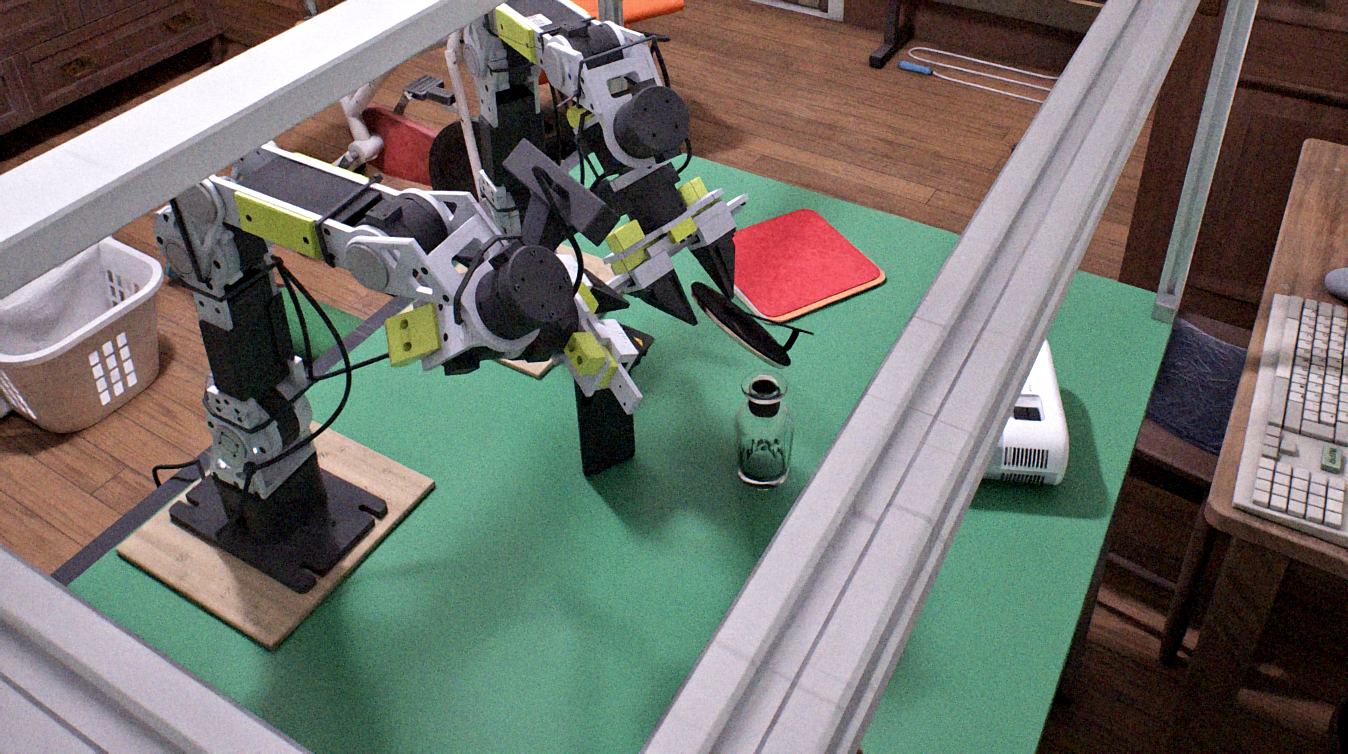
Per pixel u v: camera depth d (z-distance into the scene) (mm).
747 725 216
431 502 1261
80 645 225
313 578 1155
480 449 1328
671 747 206
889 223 1705
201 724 211
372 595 1159
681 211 1127
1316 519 1288
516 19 1182
